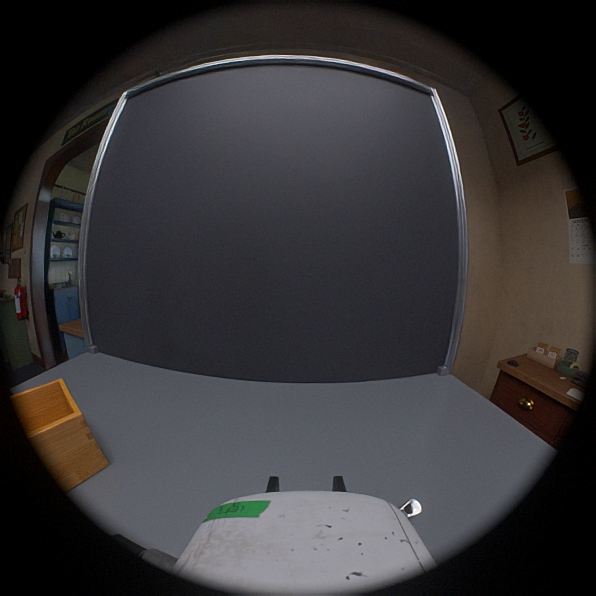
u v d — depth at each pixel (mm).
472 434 182
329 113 318
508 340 889
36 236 902
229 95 301
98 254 336
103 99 713
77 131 737
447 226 355
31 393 81
